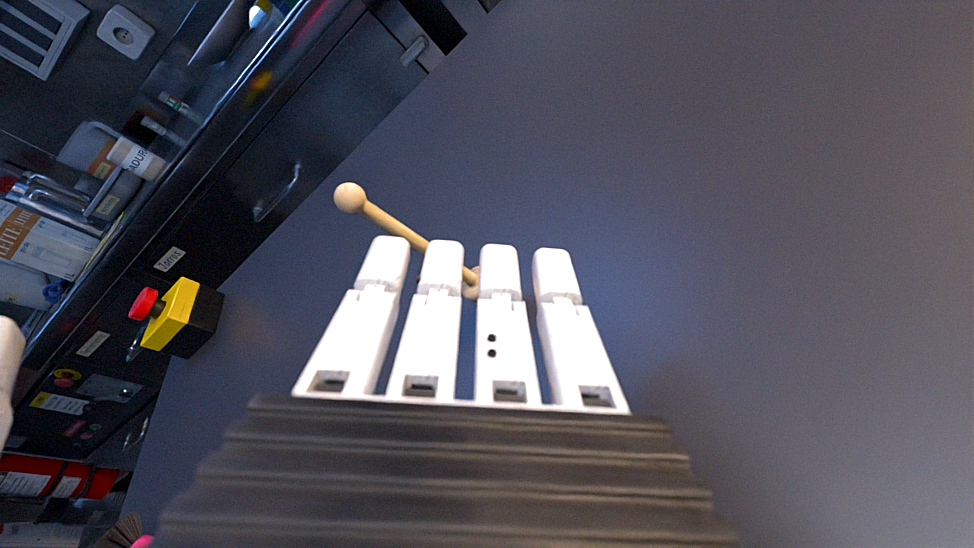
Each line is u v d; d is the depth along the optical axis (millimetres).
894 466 120
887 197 149
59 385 1214
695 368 164
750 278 166
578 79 291
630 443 70
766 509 133
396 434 67
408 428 71
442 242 156
